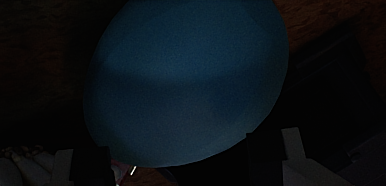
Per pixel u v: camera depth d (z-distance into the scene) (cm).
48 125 31.9
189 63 24.5
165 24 24.8
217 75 24.6
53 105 31.1
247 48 24.8
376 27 35.6
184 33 24.6
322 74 34.7
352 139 31.7
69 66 29.8
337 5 33.3
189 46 24.5
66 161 22.6
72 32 28.6
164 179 38.1
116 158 27.9
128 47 25.3
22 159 29.2
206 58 24.5
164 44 24.6
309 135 33.5
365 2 33.9
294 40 34.0
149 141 26.0
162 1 25.3
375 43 36.5
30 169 28.4
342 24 34.5
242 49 24.7
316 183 20.6
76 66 29.9
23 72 29.1
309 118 33.8
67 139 32.6
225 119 25.3
